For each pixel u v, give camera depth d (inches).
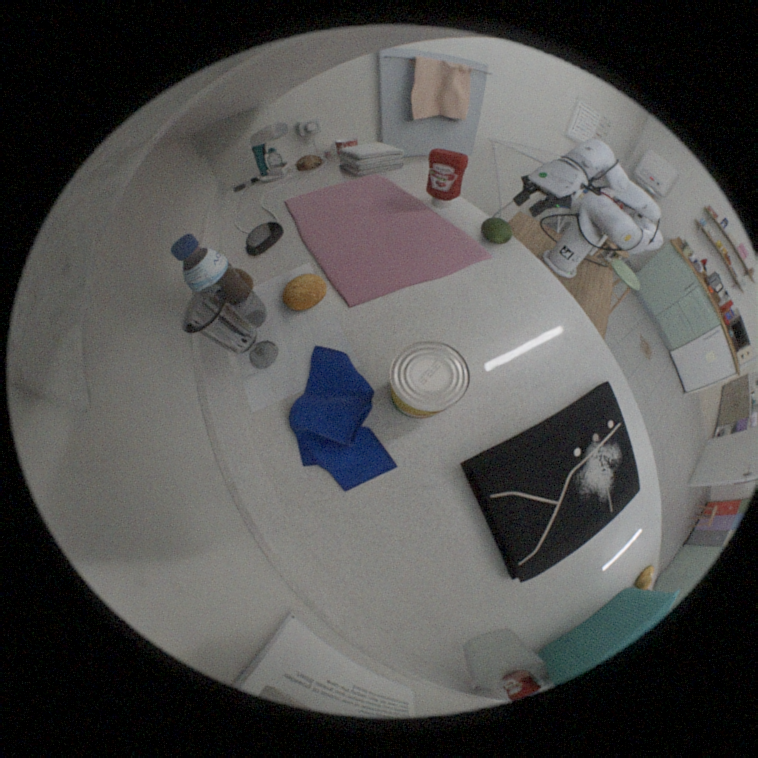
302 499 10.69
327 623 5.54
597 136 18.60
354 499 10.77
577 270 22.64
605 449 9.92
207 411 9.05
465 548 9.70
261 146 15.79
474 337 13.63
